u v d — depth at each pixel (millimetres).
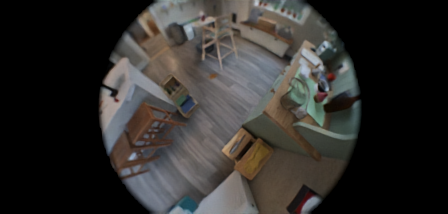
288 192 278
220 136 1116
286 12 1088
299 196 163
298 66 435
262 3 1160
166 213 526
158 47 1923
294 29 1174
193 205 697
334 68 447
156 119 604
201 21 924
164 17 1141
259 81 1425
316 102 343
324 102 348
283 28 1200
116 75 383
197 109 1235
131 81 373
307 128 236
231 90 1349
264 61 1620
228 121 1186
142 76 746
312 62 467
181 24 1510
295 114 310
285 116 320
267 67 1559
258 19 1411
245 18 1650
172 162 957
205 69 1500
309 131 236
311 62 468
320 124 304
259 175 601
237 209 304
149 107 638
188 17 1562
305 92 362
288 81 384
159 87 1120
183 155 1005
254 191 474
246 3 1257
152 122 585
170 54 1724
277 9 1055
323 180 182
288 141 397
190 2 1233
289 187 298
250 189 526
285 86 372
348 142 114
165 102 931
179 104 1101
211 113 1219
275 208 249
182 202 643
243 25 1591
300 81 373
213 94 1321
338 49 403
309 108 332
